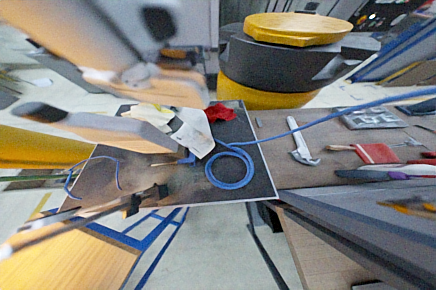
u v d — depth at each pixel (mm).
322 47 383
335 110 630
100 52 77
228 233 950
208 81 1915
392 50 1823
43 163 417
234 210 1044
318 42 365
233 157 356
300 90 547
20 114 119
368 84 2328
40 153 393
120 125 171
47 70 2510
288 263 854
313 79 476
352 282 283
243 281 801
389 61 1892
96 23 64
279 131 559
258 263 852
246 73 524
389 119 574
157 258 546
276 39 364
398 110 659
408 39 1671
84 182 308
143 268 831
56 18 57
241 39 422
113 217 1004
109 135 172
